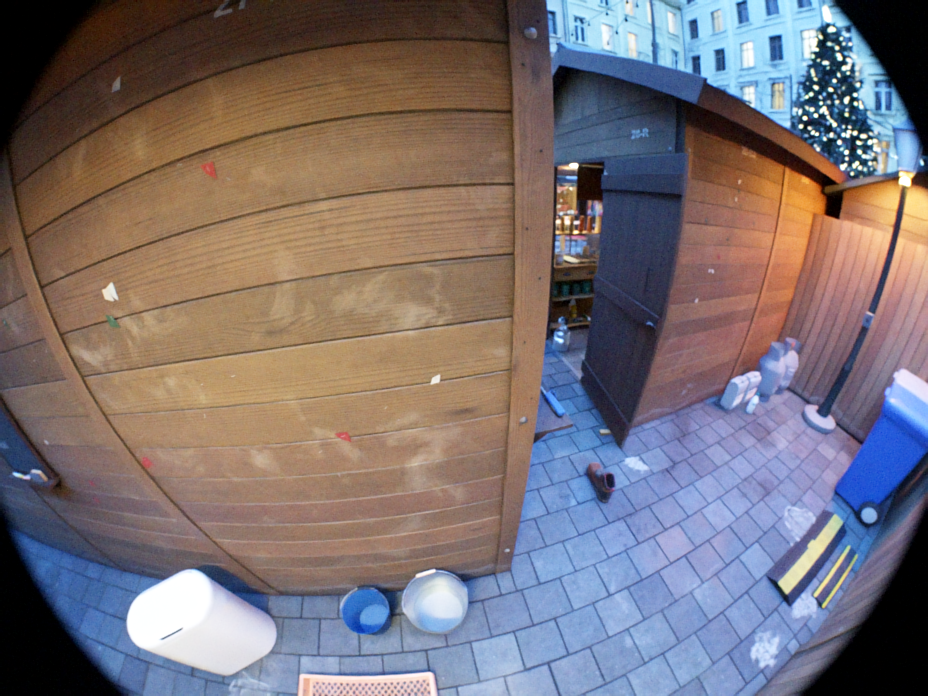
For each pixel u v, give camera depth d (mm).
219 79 309
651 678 671
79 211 304
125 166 312
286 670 757
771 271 1807
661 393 2055
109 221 341
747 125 994
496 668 852
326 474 731
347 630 997
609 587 1132
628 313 1815
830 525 887
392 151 441
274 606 1042
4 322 283
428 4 330
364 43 347
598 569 1235
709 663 630
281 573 984
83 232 324
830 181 1530
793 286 2000
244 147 377
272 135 382
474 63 394
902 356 939
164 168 344
